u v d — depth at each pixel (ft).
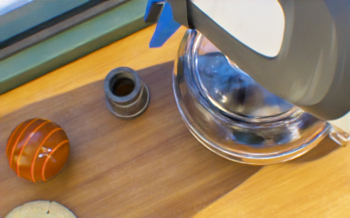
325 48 1.148
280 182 2.993
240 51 1.309
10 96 3.185
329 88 1.161
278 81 1.240
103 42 3.190
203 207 2.991
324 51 1.150
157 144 3.076
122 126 3.109
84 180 3.061
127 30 3.189
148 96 3.107
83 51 3.184
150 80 3.153
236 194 2.995
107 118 3.124
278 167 3.010
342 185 2.970
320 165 2.998
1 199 3.068
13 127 3.147
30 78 3.189
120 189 3.039
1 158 3.115
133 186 3.037
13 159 2.932
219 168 3.029
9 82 3.148
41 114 3.152
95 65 3.192
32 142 2.907
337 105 1.178
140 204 3.015
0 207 3.059
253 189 2.994
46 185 3.068
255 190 2.993
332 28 1.135
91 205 3.031
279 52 1.219
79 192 3.049
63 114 3.144
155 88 3.142
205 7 1.375
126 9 3.158
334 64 1.144
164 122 3.099
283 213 2.959
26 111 3.161
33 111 3.159
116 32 3.166
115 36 3.189
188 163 3.044
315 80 1.174
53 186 3.065
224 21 1.332
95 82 3.171
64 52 3.134
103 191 3.042
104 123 3.119
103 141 3.099
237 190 2.999
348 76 1.146
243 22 1.284
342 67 1.142
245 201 2.984
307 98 1.199
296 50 1.188
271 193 2.984
